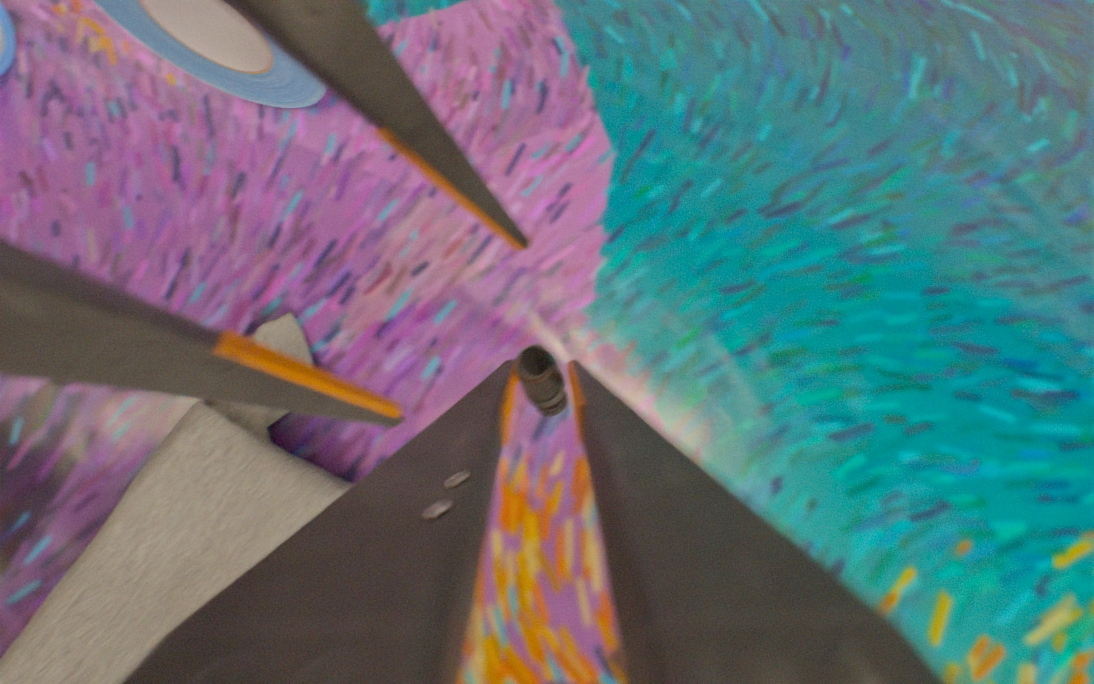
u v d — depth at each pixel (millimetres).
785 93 302
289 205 301
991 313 257
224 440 244
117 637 231
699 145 296
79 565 237
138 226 303
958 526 230
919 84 298
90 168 318
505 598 233
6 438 270
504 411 117
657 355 262
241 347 104
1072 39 301
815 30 314
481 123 309
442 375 265
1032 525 229
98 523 254
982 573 225
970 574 225
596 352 264
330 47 88
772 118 298
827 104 298
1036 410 243
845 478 239
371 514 65
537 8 333
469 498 71
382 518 64
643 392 257
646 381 258
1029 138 284
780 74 306
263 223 299
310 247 292
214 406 256
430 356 269
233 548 238
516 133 306
